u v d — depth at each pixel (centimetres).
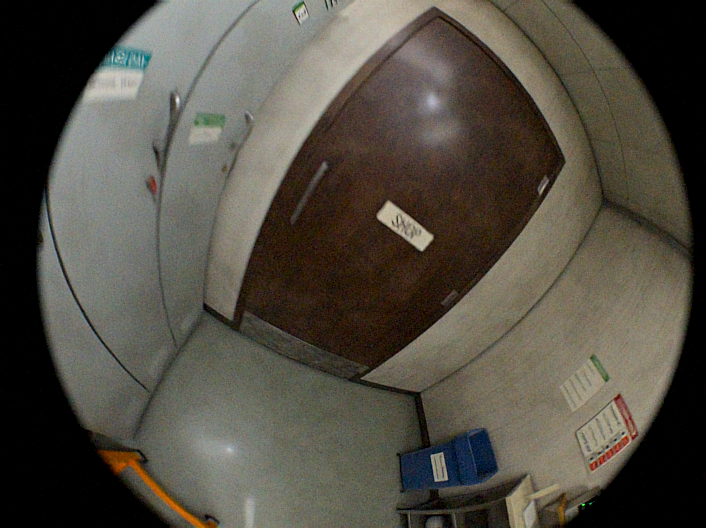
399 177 61.6
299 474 50.4
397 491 58.1
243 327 97.3
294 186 61.9
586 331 51.7
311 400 95.6
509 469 38.8
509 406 72.4
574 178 54.4
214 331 87.5
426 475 59.3
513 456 44.3
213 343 81.6
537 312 92.4
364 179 61.8
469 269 80.2
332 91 46.2
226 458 36.8
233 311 91.1
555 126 43.4
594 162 45.7
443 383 130.3
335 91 46.3
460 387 114.5
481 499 31.3
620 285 36.3
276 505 27.6
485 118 48.8
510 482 30.4
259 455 49.0
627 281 31.3
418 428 115.0
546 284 88.5
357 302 87.2
